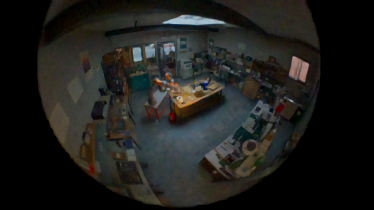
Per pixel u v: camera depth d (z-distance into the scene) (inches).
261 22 43.91
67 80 20.50
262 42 105.72
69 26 10.75
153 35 168.05
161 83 90.48
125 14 20.55
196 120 101.45
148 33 162.42
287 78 65.72
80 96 30.44
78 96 28.03
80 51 37.56
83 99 32.90
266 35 92.14
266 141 19.82
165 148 64.63
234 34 156.19
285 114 49.32
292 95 51.70
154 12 24.38
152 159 50.18
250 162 13.53
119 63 126.95
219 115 104.41
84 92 36.65
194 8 29.50
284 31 36.27
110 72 88.83
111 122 53.11
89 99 40.81
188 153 58.85
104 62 81.81
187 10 28.62
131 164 24.01
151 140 72.63
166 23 116.46
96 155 15.31
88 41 50.02
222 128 83.36
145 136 76.60
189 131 86.07
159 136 78.97
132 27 113.30
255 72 127.39
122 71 134.76
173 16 69.41
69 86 21.32
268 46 96.37
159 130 87.11
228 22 38.93
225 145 39.95
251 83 119.12
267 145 16.83
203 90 112.69
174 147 66.26
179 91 105.57
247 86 126.64
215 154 34.81
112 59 85.76
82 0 9.72
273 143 30.11
